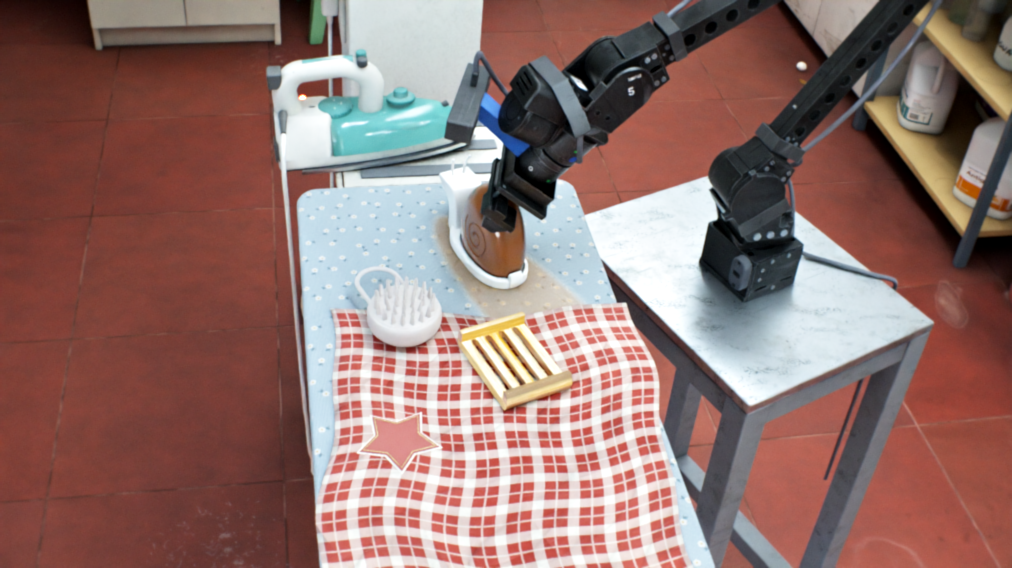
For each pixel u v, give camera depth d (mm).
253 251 2811
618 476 1207
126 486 2228
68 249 2766
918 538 2267
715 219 1655
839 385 1471
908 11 1371
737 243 1492
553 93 1258
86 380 2437
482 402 1276
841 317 1506
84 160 3054
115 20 3435
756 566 1964
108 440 2314
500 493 1178
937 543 2260
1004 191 2912
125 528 2151
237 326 2601
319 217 1514
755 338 1463
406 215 1531
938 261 2977
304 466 2302
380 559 1104
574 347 1355
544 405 1279
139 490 2223
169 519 2175
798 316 1502
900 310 1526
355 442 1216
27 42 3514
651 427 1262
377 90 1587
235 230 2869
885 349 1479
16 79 3345
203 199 2958
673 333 1465
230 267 2758
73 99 3281
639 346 1363
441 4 1726
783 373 1416
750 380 1403
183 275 2723
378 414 1251
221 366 2500
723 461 1450
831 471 2390
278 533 2170
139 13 3435
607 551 1131
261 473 2279
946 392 2598
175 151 3115
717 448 1453
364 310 1375
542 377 1296
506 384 1292
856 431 1646
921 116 3239
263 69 3480
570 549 1130
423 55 1775
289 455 2321
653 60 1265
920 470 2409
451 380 1299
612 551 1132
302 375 1819
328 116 1588
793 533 2257
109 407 2383
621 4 3985
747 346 1450
